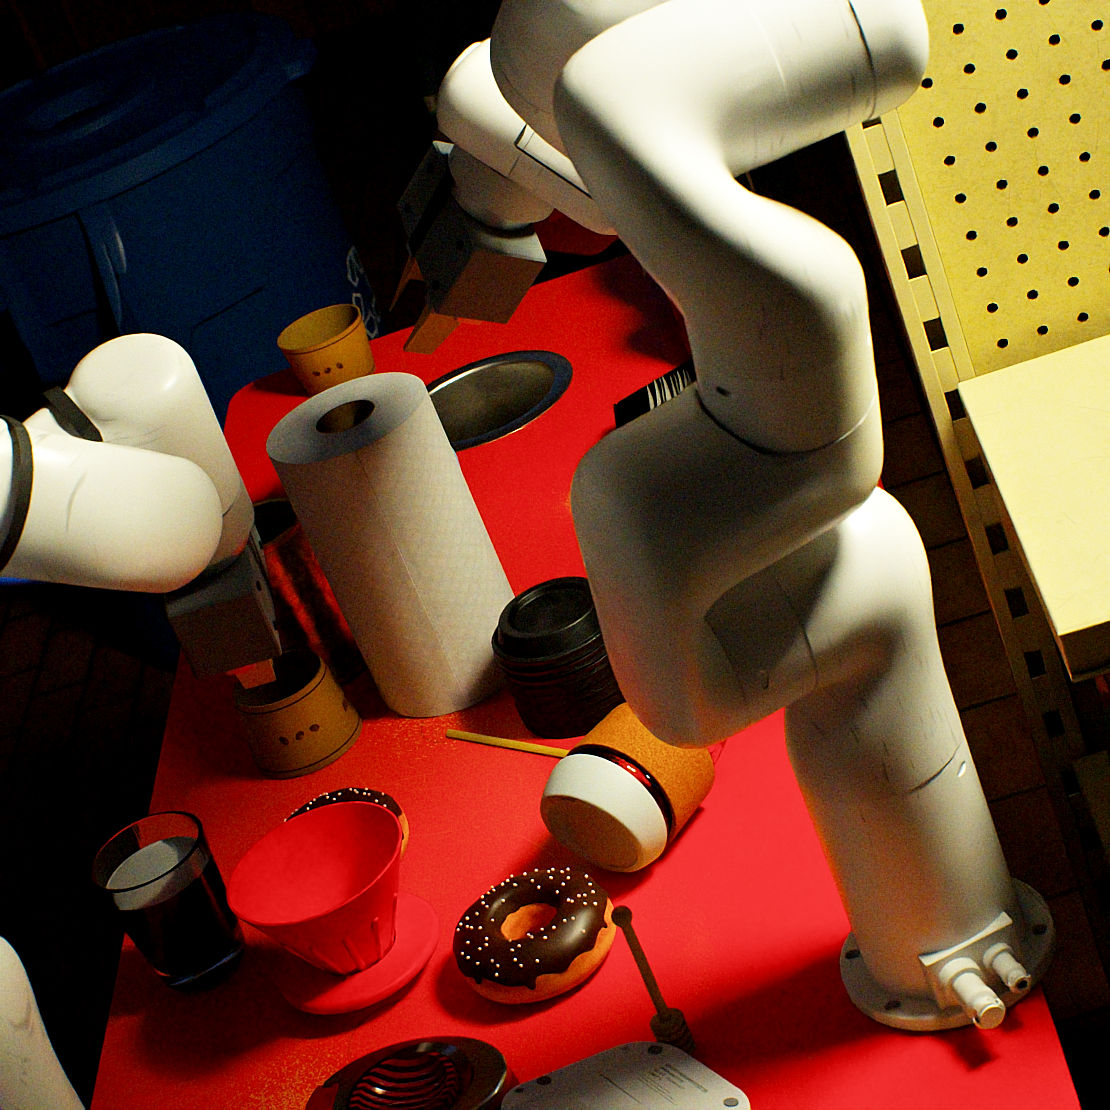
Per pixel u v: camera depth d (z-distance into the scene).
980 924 1.352
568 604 1.747
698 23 1.072
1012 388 1.474
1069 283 1.495
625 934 1.380
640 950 1.386
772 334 1.098
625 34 1.077
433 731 1.815
